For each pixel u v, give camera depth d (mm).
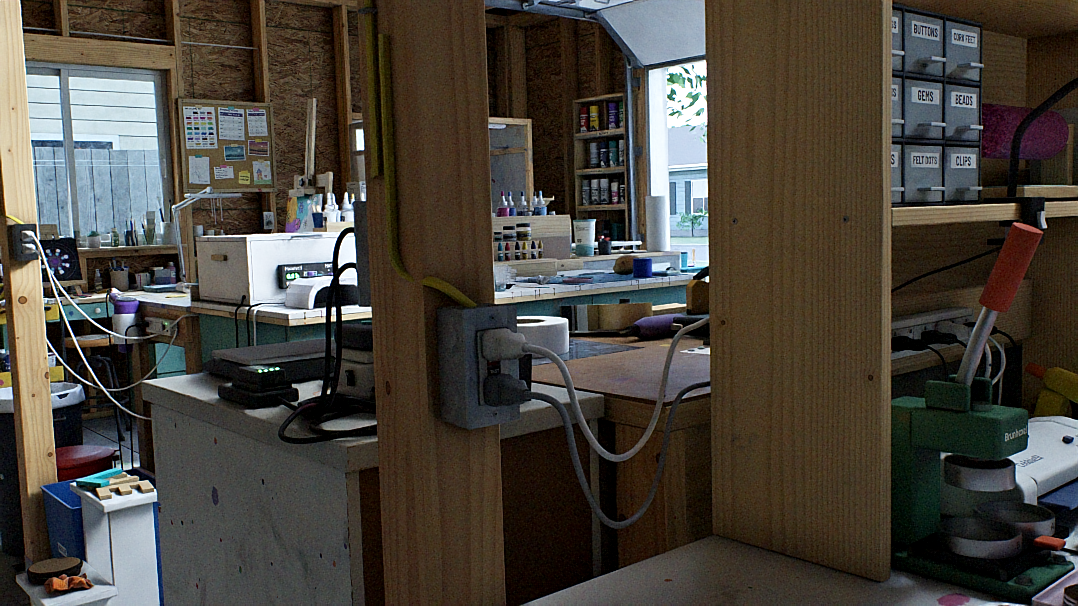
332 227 3677
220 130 6246
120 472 2722
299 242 3070
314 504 1095
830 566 1039
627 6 6136
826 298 1015
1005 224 1183
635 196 6747
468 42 902
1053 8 1378
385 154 886
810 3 1000
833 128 992
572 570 1257
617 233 6848
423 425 895
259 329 2940
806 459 1051
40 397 2983
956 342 1340
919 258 1586
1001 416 966
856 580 1005
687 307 2177
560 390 1304
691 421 1234
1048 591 937
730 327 1114
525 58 7811
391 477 945
